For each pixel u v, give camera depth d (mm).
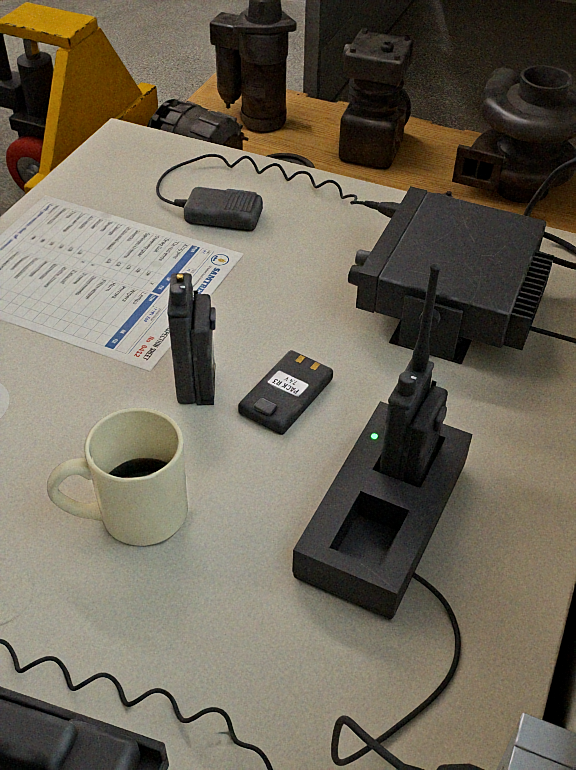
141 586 755
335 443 866
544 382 928
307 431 876
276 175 1184
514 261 940
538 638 727
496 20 3220
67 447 858
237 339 965
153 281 1029
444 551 783
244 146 2336
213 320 844
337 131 2394
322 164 2283
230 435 871
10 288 1016
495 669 708
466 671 707
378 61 2076
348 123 2202
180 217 1116
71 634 723
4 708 609
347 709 684
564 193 2210
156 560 772
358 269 948
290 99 2508
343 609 743
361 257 970
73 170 1185
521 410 900
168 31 3119
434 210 1001
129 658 710
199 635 724
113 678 687
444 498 782
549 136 1983
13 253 1060
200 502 816
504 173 2104
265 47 2209
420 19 3216
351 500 764
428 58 3011
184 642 720
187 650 715
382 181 2234
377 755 660
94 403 898
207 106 2474
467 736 671
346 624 733
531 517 810
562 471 847
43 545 781
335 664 709
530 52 3052
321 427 880
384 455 772
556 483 837
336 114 2455
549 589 759
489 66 2978
